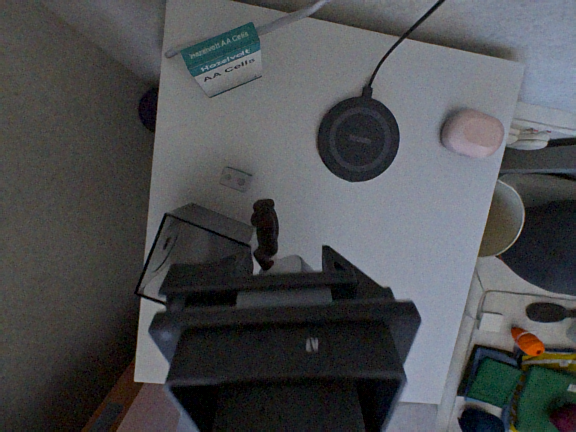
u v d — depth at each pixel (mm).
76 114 456
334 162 286
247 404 86
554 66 325
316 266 310
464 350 860
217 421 90
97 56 488
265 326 101
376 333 97
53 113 409
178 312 105
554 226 637
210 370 90
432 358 340
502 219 462
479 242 322
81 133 475
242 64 228
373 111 281
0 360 378
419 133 298
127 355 798
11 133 348
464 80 293
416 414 507
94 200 538
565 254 610
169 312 105
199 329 102
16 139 355
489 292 827
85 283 547
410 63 286
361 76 284
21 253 388
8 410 404
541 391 828
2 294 367
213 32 267
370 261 315
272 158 289
